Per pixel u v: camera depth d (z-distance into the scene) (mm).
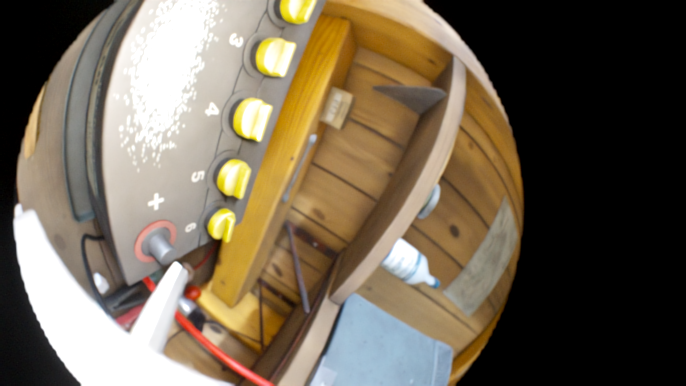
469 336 250
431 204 240
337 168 454
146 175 103
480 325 210
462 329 290
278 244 624
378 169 400
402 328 310
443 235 337
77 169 149
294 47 104
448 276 340
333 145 441
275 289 685
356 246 377
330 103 330
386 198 335
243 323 633
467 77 100
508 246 150
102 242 237
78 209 171
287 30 118
